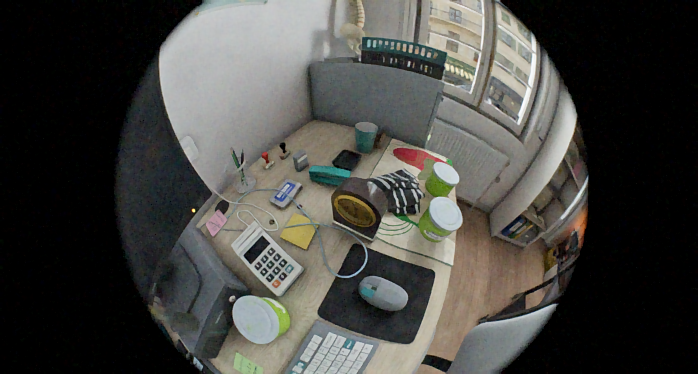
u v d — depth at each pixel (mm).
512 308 349
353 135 650
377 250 322
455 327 553
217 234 303
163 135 69
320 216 376
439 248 319
